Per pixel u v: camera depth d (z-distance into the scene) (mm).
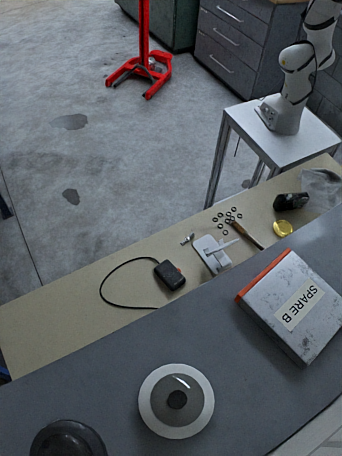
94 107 2781
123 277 978
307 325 465
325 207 1152
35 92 2893
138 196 2274
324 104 2757
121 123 2675
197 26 2938
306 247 570
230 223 1095
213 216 1110
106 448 388
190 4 2883
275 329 461
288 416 417
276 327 463
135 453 386
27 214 2156
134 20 3768
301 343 450
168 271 967
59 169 2381
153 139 2584
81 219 2153
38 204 2204
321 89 2711
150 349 466
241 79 2746
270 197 1166
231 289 522
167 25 3088
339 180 1182
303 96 1230
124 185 2321
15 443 380
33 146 2504
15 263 1957
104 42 3429
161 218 2184
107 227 2129
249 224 1099
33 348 847
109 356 457
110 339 471
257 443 397
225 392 436
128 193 2284
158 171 2404
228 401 429
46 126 2634
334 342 477
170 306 503
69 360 450
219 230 1078
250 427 409
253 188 1185
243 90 2789
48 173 2357
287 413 419
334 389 437
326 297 490
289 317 471
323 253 564
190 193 2307
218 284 526
